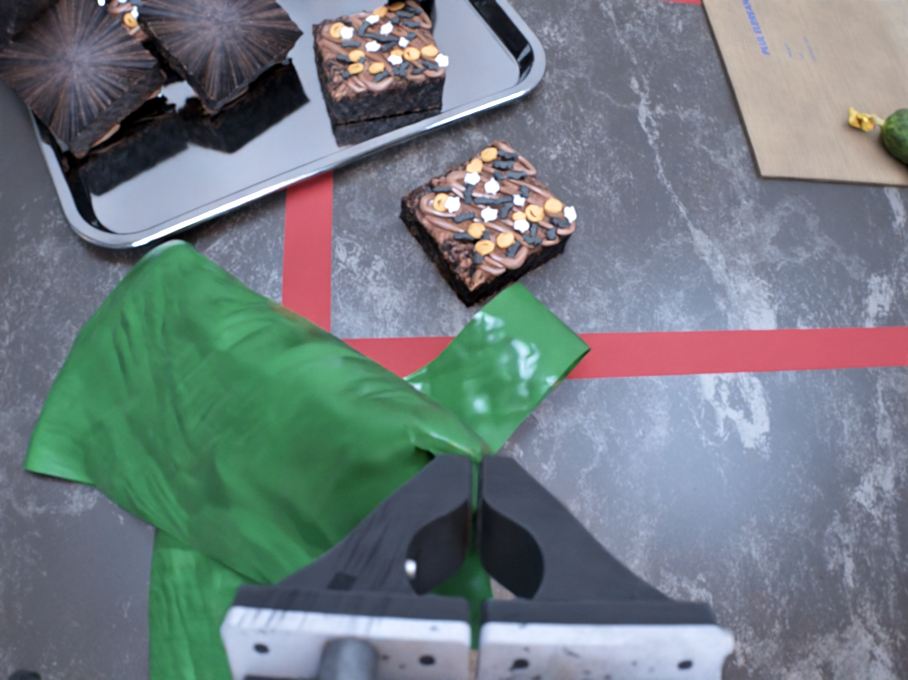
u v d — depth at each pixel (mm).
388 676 116
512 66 493
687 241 453
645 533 375
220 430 254
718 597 366
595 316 423
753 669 352
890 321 450
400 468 190
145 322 314
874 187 497
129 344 318
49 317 381
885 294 459
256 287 404
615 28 525
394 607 117
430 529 157
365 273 416
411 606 118
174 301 303
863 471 405
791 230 469
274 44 431
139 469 297
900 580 380
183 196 421
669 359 418
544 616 117
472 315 413
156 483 287
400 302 411
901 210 492
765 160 485
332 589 133
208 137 440
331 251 419
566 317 420
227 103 452
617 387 407
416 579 158
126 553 338
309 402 221
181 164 430
